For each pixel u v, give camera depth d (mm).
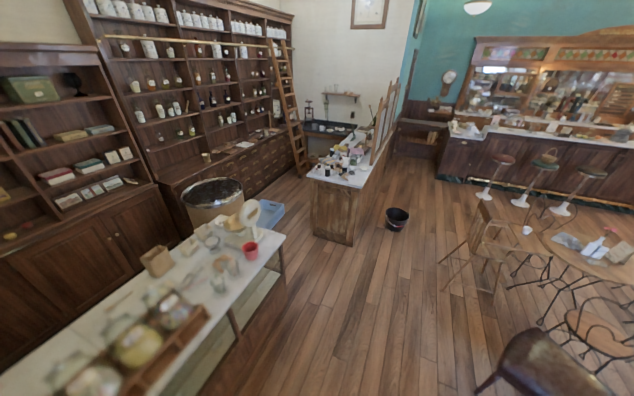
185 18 2373
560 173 3766
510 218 3495
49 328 1823
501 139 3860
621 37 4282
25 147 1606
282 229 3154
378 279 2483
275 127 4254
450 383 1703
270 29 3566
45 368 976
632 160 3349
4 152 1477
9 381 936
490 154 4029
